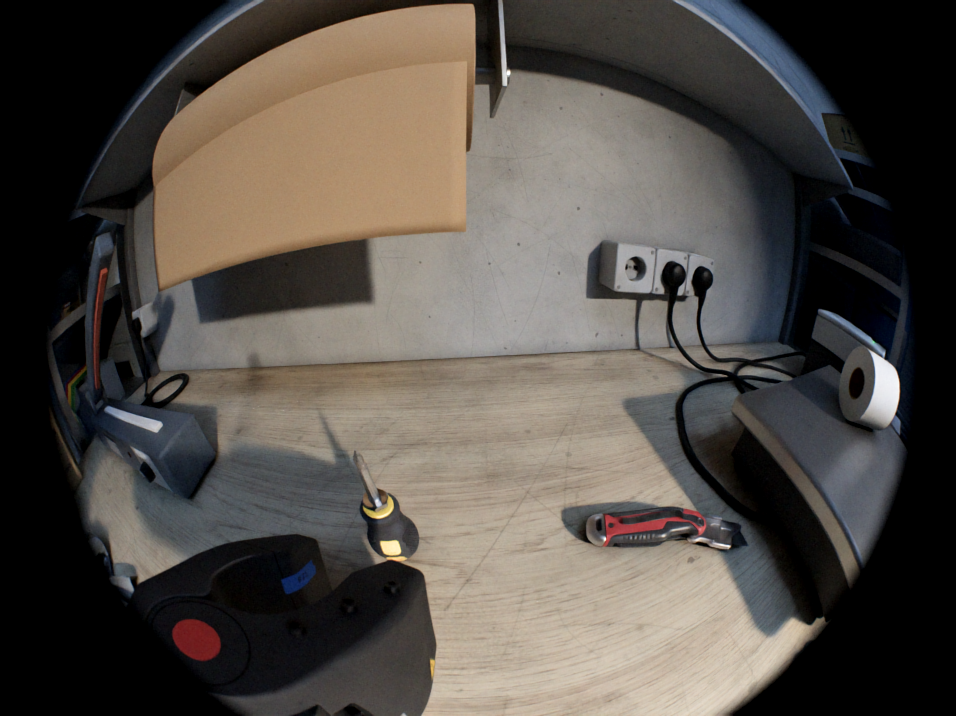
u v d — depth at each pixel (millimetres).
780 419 164
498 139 342
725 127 303
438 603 148
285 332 438
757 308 496
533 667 99
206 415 311
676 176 368
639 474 250
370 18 99
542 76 291
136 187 194
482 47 260
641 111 314
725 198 380
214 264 179
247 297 400
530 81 296
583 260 432
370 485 150
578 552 184
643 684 63
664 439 290
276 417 332
